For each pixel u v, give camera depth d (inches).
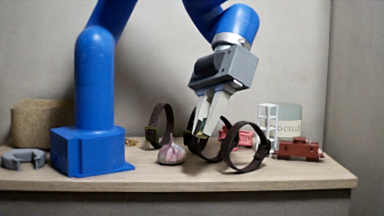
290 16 50.95
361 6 43.35
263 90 51.99
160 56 50.40
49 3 48.44
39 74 49.53
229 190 37.56
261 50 51.27
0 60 48.89
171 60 50.57
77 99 38.31
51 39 49.06
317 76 52.30
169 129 48.80
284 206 38.73
